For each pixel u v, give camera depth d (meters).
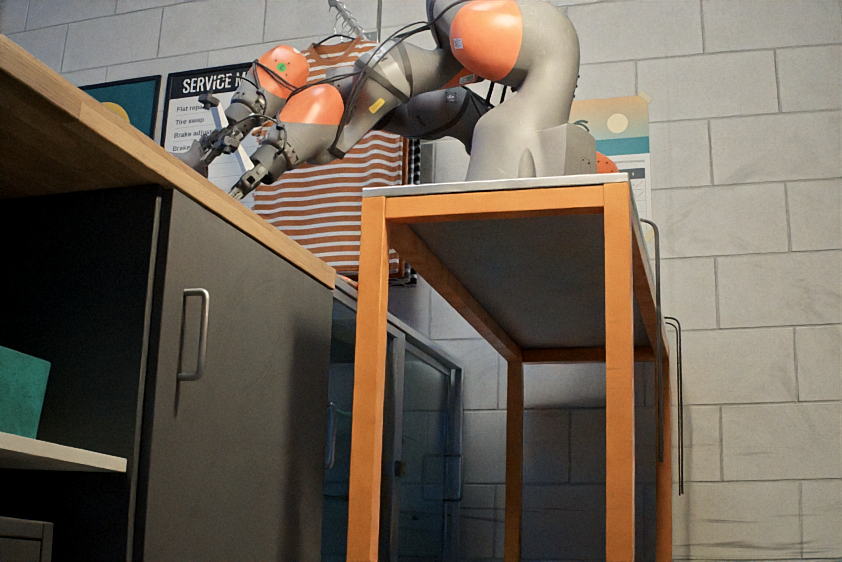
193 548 1.513
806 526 2.719
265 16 3.625
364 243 1.764
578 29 3.265
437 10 2.336
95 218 1.530
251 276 1.737
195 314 1.559
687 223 3.016
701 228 3.001
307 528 1.891
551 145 1.879
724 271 2.951
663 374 2.818
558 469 2.954
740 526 2.770
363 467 1.670
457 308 2.353
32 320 1.520
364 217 1.776
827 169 2.932
